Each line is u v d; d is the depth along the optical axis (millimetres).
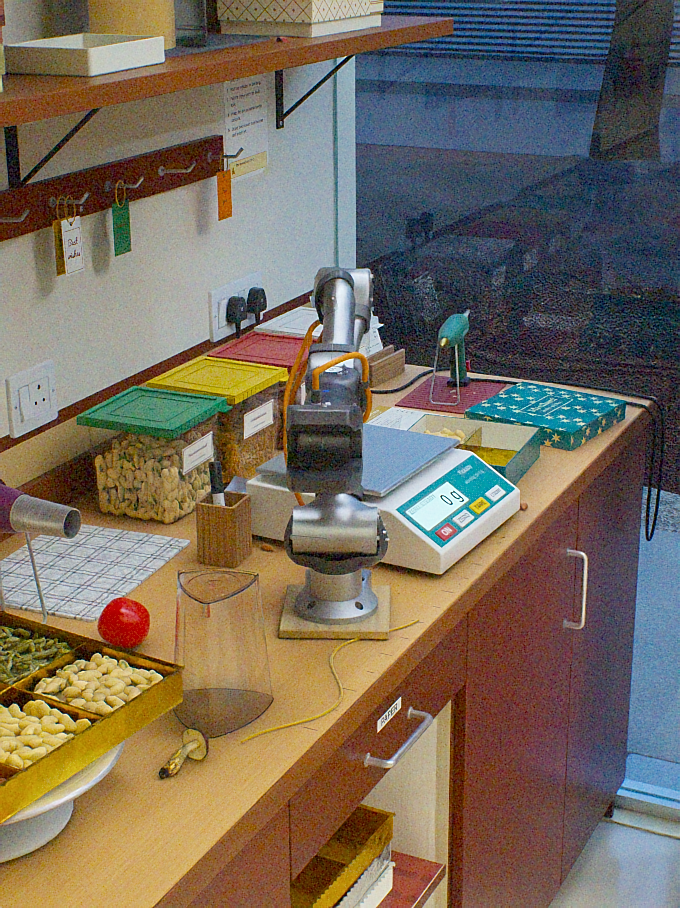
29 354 2278
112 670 1627
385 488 2140
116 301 2461
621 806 3206
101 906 1437
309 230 3023
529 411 2687
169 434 2235
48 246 2282
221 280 2747
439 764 2233
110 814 1581
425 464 2236
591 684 2799
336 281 2028
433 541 2110
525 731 2471
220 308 2734
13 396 2245
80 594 2069
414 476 2239
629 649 3021
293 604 2013
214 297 2718
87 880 1475
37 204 2215
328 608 1962
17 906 1438
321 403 1753
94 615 2009
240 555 2162
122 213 2369
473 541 2187
